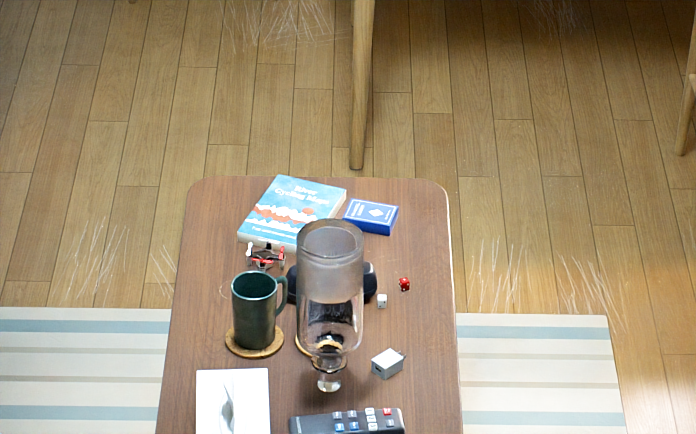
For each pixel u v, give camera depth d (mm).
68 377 3980
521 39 5242
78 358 4033
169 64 5070
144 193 4563
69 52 5106
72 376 3983
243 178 3769
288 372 3278
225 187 3741
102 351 4055
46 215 4475
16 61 5058
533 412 3935
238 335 3312
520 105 4953
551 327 4172
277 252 3567
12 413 3881
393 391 3245
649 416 3945
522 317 4199
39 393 3935
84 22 5244
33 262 4320
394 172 4673
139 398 3932
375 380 3267
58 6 5314
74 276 4281
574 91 5020
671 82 5075
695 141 4835
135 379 3982
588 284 4317
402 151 4753
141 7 5324
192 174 4638
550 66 5125
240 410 3086
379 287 3487
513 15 5354
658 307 4254
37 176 4609
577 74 5094
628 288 4309
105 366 4014
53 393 3936
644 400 3987
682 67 5143
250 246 3525
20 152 4694
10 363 4012
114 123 4818
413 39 5223
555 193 4619
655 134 4856
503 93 5000
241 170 4659
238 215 3663
